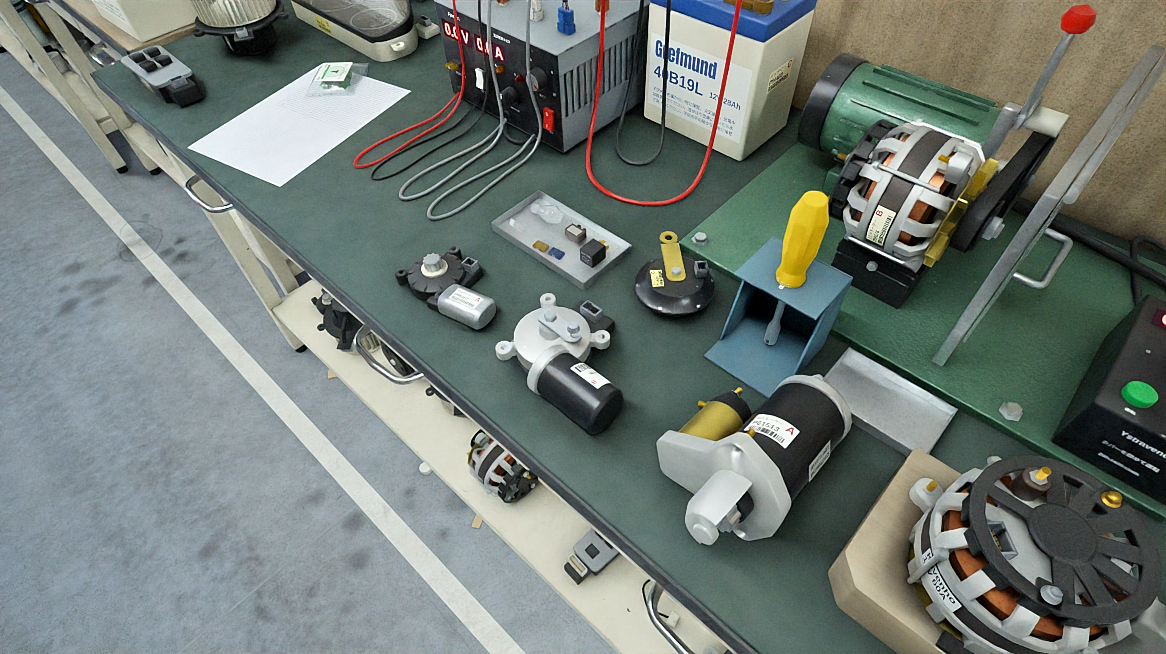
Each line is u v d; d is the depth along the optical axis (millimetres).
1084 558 400
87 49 2516
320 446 1610
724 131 910
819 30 920
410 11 1143
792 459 529
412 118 1025
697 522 508
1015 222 808
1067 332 693
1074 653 406
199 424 1663
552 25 874
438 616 1340
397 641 1311
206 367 1783
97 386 1752
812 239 563
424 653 1295
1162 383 562
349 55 1166
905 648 493
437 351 718
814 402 569
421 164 945
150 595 1386
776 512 514
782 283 613
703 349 708
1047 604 384
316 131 1009
